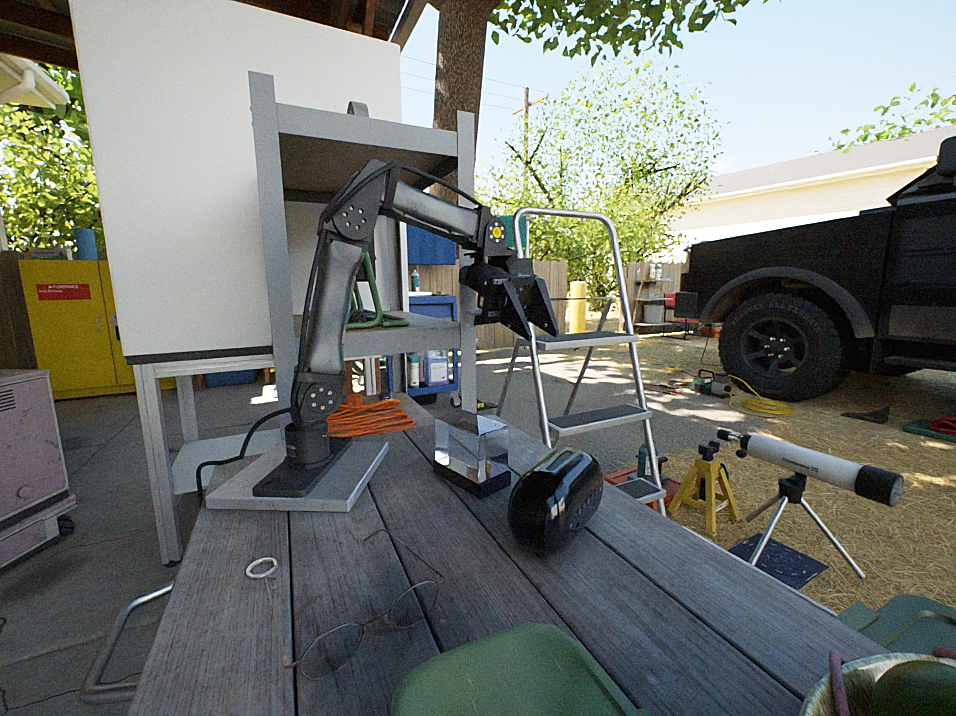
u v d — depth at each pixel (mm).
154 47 1084
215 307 1230
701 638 332
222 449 1636
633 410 1293
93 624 1071
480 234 694
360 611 363
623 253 8591
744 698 284
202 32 1125
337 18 2135
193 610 366
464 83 4686
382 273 1447
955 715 184
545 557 432
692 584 391
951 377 3659
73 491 1771
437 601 374
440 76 4730
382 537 469
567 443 2254
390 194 596
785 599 372
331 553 442
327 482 565
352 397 1281
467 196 657
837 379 2772
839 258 2597
